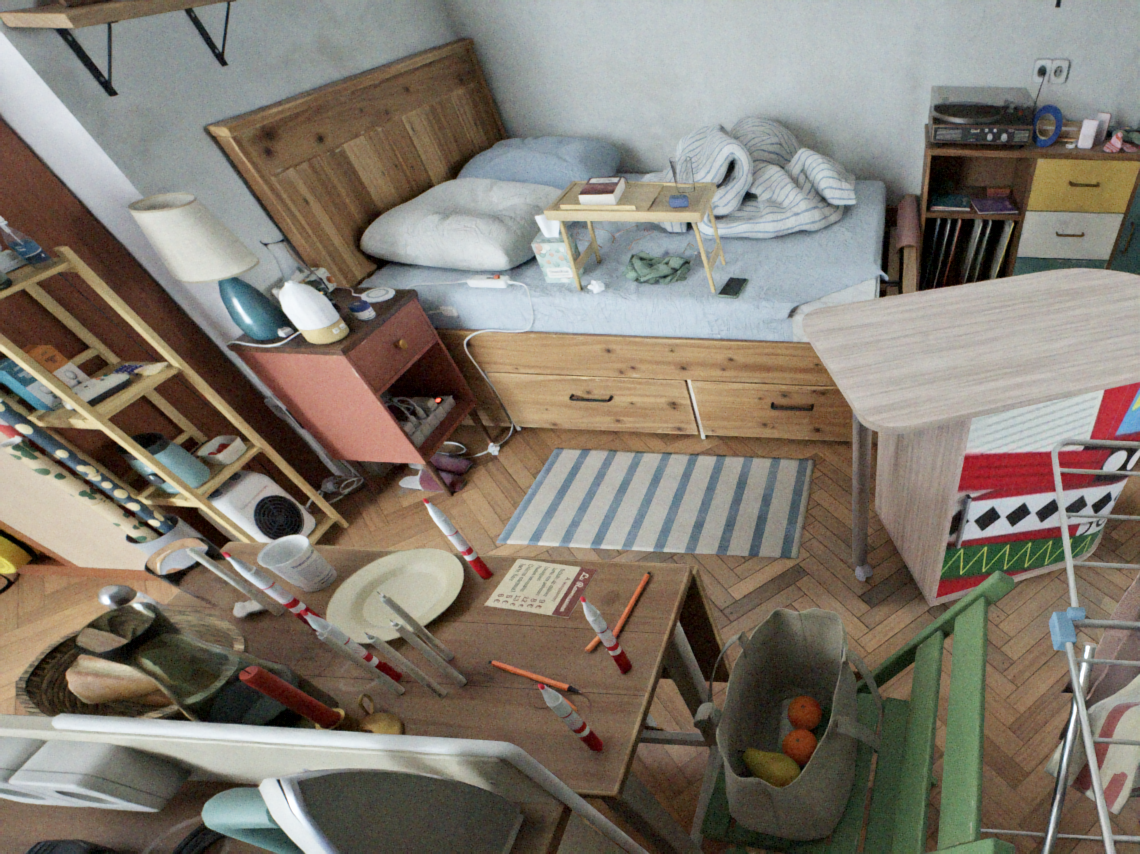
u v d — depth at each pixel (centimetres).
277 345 161.3
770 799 78.5
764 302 187.9
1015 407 117.4
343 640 67.9
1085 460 146.8
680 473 217.6
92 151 136.0
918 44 234.1
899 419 112.1
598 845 65.7
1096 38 229.4
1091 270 155.9
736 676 84.7
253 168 162.0
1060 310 141.2
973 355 127.5
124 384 142.3
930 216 248.4
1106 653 76.6
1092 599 181.4
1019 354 127.9
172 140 148.6
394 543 194.3
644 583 86.1
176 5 136.1
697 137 220.2
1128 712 61.8
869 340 131.3
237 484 169.3
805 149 225.6
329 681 76.0
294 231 174.5
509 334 198.1
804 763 92.6
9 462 143.1
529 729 72.0
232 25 160.4
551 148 245.0
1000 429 127.3
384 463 215.7
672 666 101.7
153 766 50.8
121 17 126.7
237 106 162.7
